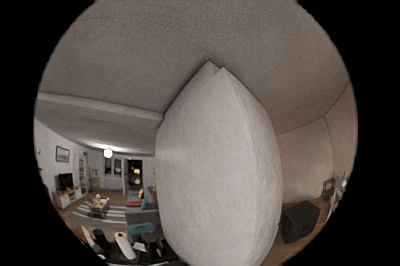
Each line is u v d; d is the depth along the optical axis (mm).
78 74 173
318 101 483
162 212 504
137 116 579
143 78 374
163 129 637
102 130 892
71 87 197
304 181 1134
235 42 239
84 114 397
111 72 279
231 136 190
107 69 254
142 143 1688
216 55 304
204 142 259
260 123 261
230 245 96
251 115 217
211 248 125
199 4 108
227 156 189
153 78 388
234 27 180
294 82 368
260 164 159
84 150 2396
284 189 1590
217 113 235
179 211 310
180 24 176
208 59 323
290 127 1565
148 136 1265
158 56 284
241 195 139
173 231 332
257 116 264
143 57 271
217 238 133
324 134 874
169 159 463
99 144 1759
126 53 228
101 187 2906
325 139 827
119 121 606
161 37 211
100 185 2916
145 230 488
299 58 196
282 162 1926
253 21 137
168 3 95
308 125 1378
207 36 225
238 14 127
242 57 301
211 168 220
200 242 166
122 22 104
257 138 190
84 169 1978
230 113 200
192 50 280
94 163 3165
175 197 356
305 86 362
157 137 772
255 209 105
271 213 155
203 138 265
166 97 538
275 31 139
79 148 1964
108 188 3183
